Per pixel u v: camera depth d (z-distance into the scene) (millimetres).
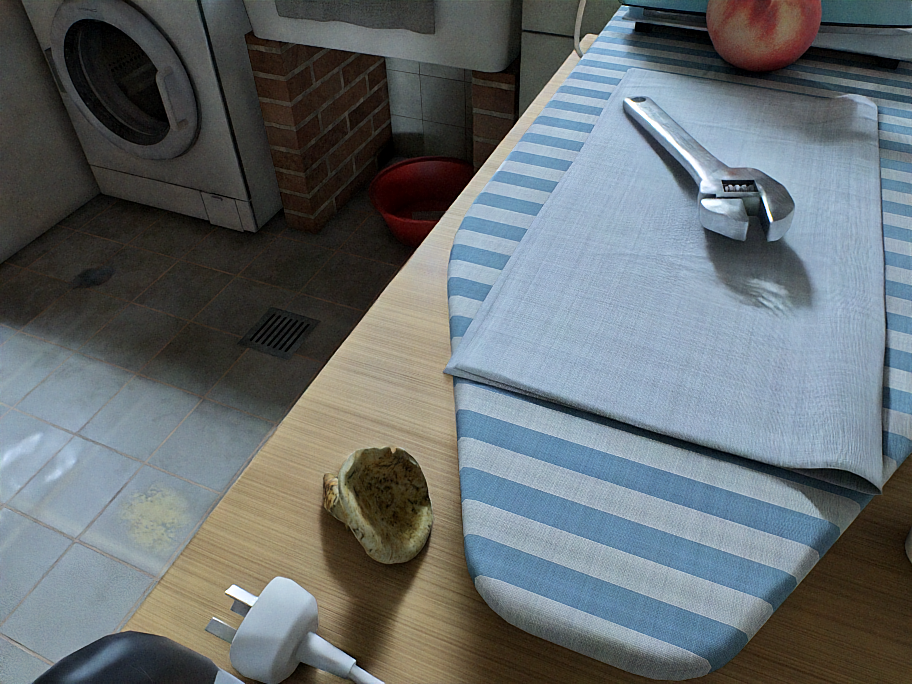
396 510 363
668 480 301
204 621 336
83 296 1867
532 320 372
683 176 475
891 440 313
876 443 302
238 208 1985
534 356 353
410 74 2143
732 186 426
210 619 337
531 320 372
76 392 1615
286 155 1883
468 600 342
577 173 478
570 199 455
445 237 560
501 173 485
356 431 420
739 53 571
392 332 481
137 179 2081
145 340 1738
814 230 428
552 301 383
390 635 330
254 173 1947
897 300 382
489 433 321
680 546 278
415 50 1508
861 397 317
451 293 396
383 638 329
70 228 2102
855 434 300
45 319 1803
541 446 315
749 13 546
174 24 1642
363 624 334
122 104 1960
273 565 357
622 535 282
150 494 1409
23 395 1610
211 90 1733
